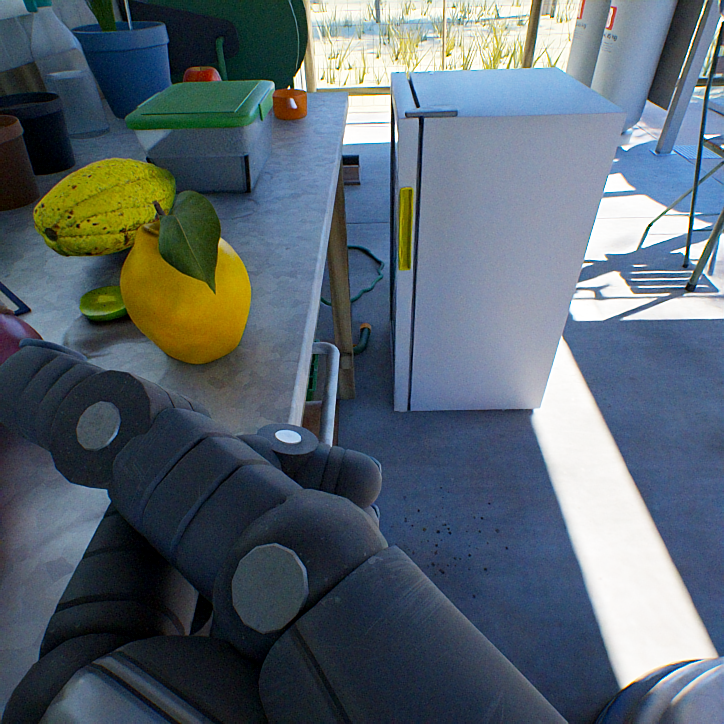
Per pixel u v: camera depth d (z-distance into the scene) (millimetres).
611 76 3212
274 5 1212
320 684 66
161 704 69
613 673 986
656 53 3104
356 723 62
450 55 6578
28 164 618
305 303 436
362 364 1735
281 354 382
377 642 69
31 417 105
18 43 868
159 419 96
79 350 393
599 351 1754
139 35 847
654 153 3318
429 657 68
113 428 96
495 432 1478
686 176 3003
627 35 3048
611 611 1076
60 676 74
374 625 70
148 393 97
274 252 511
